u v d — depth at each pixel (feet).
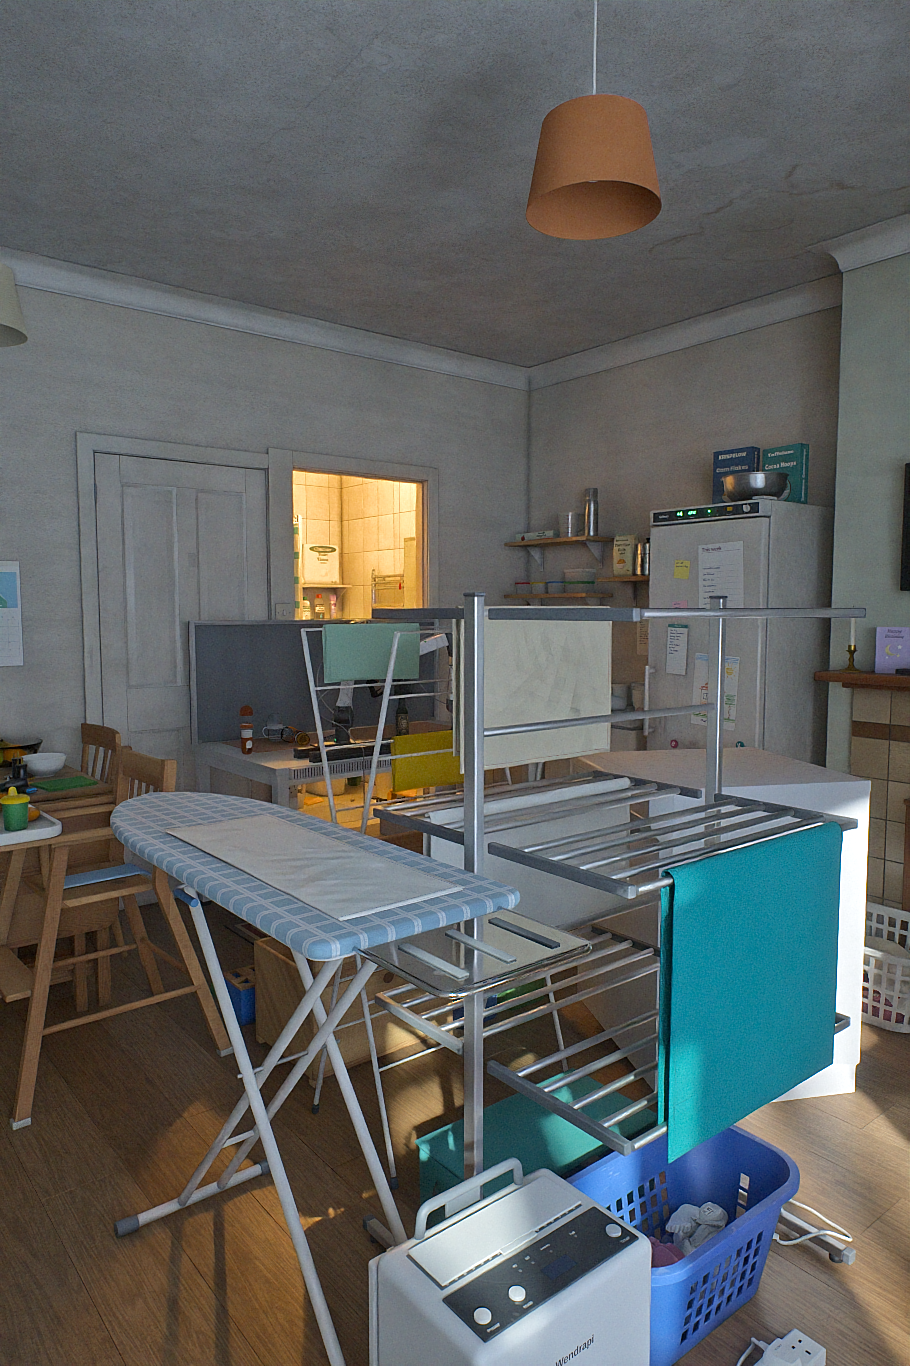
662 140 8.659
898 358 10.720
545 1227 3.930
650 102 8.009
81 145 8.739
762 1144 6.006
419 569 16.124
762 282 12.434
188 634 13.011
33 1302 5.661
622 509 15.617
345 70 7.528
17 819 7.704
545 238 10.948
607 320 14.065
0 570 11.661
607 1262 3.728
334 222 10.487
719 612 4.587
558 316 13.869
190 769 13.490
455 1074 8.425
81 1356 5.251
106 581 12.536
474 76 7.615
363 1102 7.950
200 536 13.383
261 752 12.387
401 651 8.008
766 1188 5.939
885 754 10.996
